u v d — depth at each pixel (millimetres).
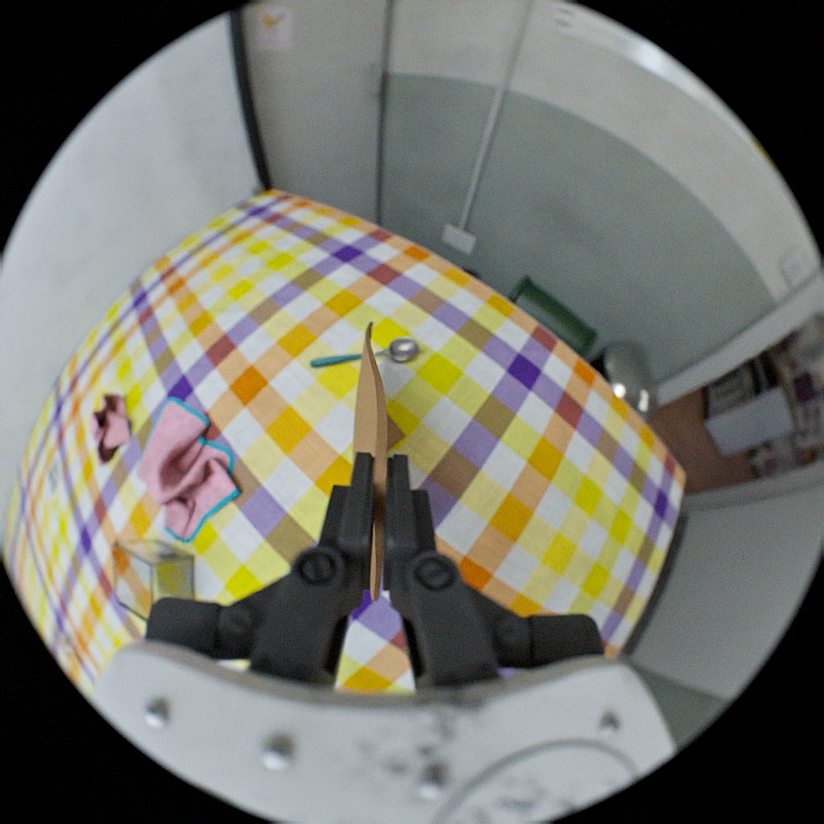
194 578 193
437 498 267
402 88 425
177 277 352
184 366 287
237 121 262
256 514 237
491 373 330
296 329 325
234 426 268
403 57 303
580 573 243
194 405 270
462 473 279
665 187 270
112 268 270
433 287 377
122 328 297
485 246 848
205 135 236
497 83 301
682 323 485
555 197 528
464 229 843
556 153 410
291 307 338
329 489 258
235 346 307
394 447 282
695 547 661
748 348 302
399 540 53
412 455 281
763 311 212
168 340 299
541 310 680
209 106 177
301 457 267
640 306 578
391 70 363
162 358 287
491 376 329
